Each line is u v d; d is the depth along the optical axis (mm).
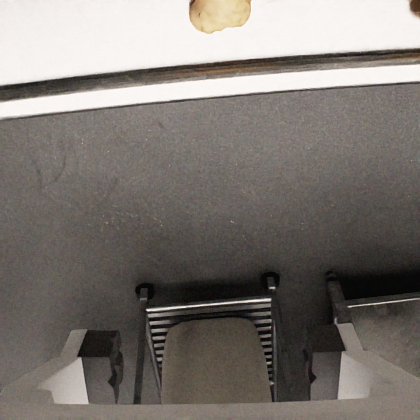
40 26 456
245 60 482
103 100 478
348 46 477
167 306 1695
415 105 1483
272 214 1663
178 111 1470
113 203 1620
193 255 1736
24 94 473
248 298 1694
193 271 1772
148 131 1498
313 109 1481
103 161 1543
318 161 1570
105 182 1580
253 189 1613
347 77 475
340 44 476
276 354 1831
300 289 1833
